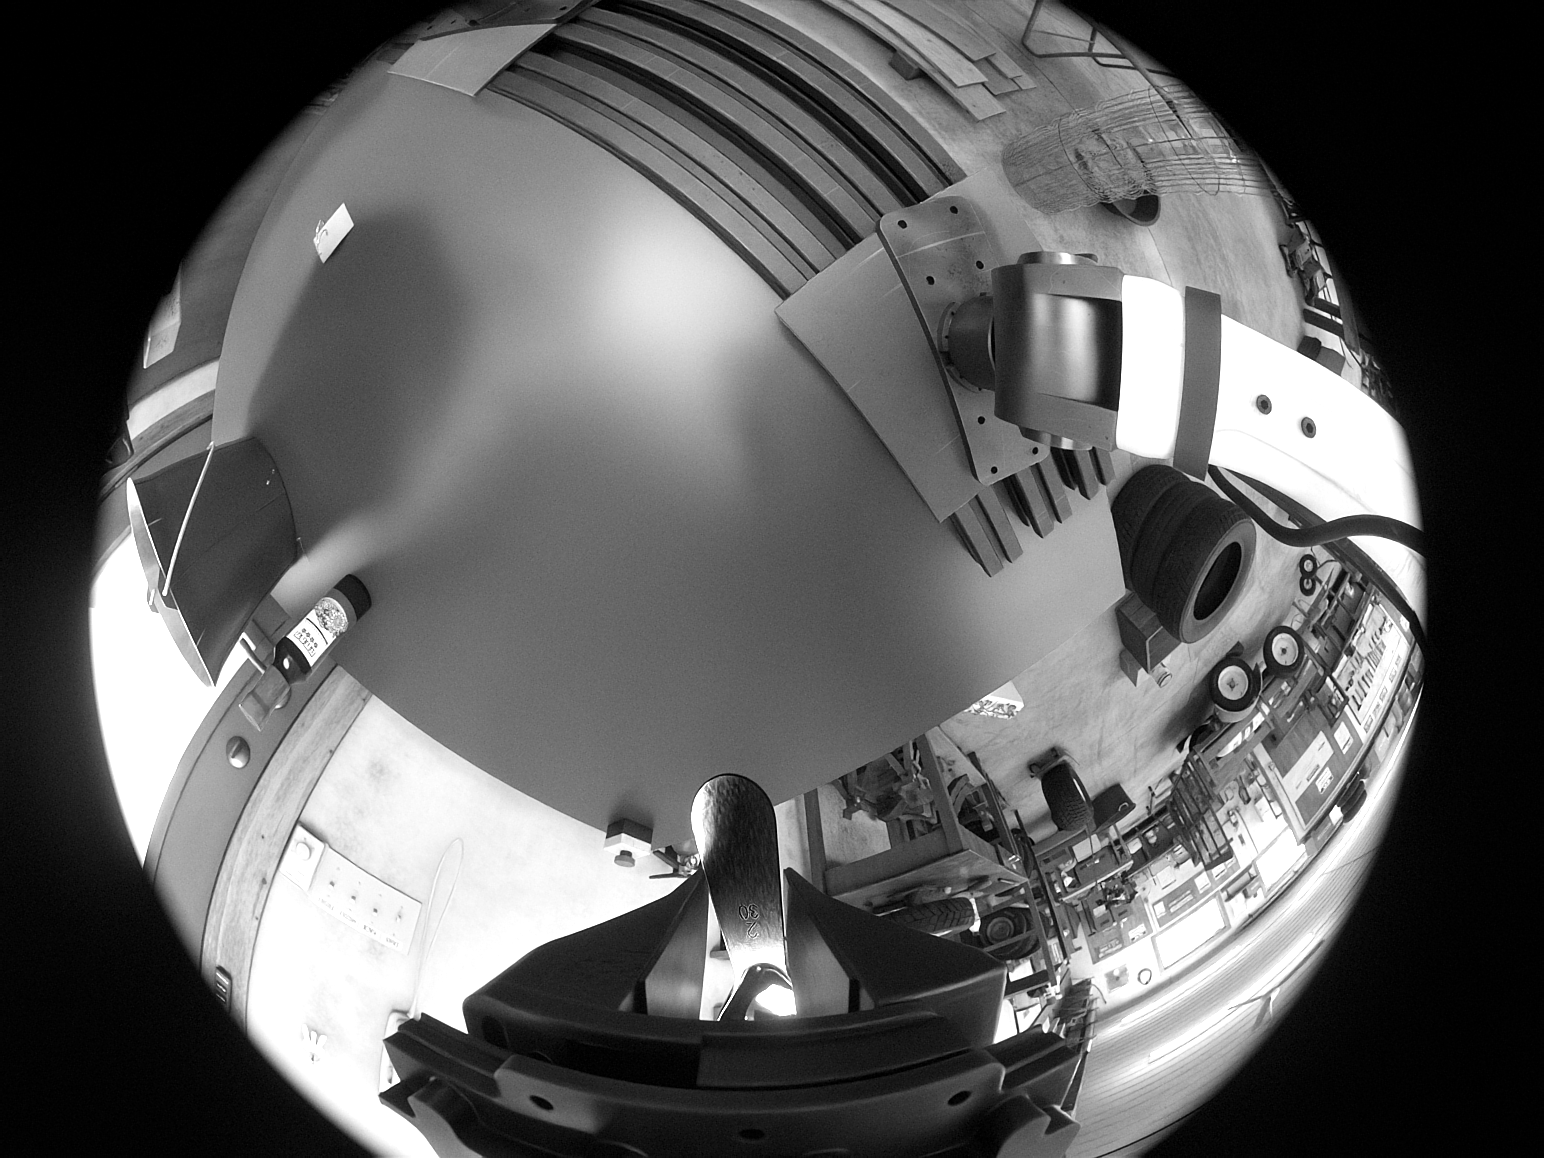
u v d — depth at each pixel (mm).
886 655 428
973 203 149
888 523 338
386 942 313
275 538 257
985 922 1708
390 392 237
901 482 316
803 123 127
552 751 536
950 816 1059
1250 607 1594
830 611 392
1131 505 1101
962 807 2447
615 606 383
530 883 630
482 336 228
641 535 340
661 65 89
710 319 241
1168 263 582
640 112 116
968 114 459
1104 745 2356
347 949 241
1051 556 356
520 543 339
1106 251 654
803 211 193
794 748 525
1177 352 61
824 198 163
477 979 400
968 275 175
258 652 356
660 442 294
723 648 417
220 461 144
